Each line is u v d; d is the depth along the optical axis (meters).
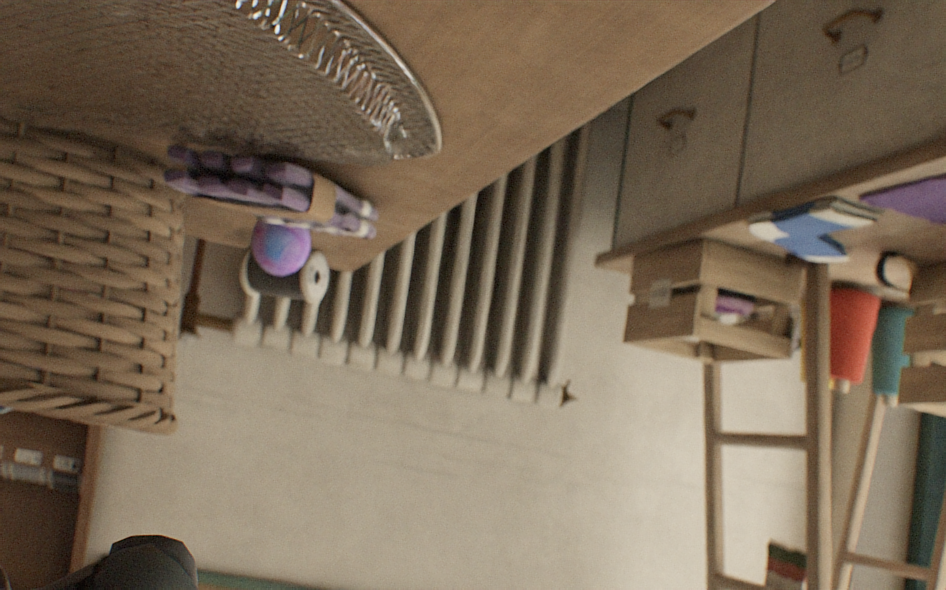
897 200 1.706
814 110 1.853
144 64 0.512
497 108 0.478
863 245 2.012
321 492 2.579
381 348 2.532
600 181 2.784
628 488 2.759
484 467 2.675
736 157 2.087
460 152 0.555
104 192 0.667
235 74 0.501
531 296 2.625
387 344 2.523
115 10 0.449
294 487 2.565
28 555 2.405
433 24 0.401
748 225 2.027
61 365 0.644
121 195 0.672
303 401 2.580
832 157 1.780
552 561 2.703
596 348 2.758
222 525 2.522
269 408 2.561
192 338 2.444
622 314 2.779
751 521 2.833
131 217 0.676
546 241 2.608
